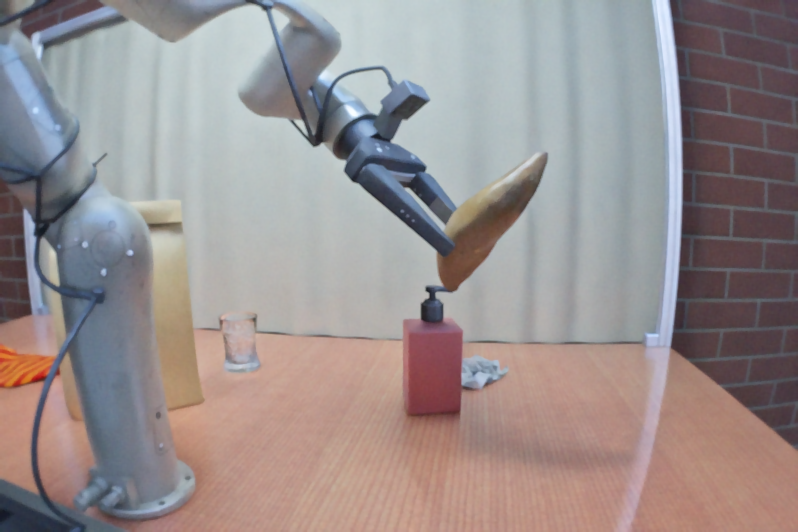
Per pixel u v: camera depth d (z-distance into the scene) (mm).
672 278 920
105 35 1042
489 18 929
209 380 773
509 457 537
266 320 1097
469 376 774
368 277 1043
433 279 1019
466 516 423
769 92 879
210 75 1024
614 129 926
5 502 401
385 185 488
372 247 1028
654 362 847
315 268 1057
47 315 1164
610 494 438
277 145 1030
